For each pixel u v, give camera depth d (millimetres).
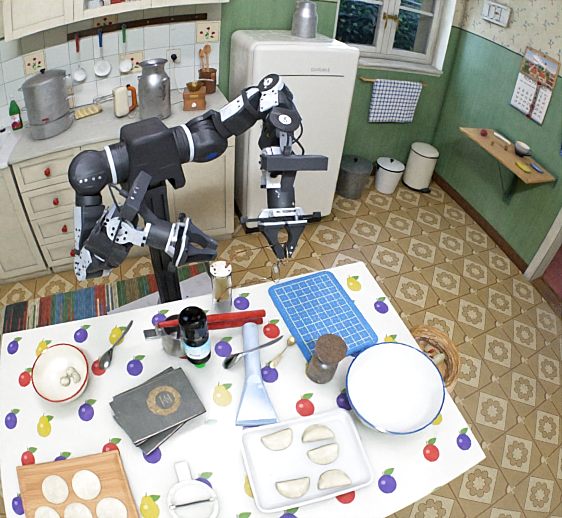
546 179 1900
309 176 2198
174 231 705
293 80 1733
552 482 1265
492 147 2088
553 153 1944
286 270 2255
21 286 1934
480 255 2531
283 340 995
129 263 2177
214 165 1958
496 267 2451
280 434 780
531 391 1700
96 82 1836
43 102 1434
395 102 2611
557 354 1890
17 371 801
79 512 571
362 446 773
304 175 2180
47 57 1579
